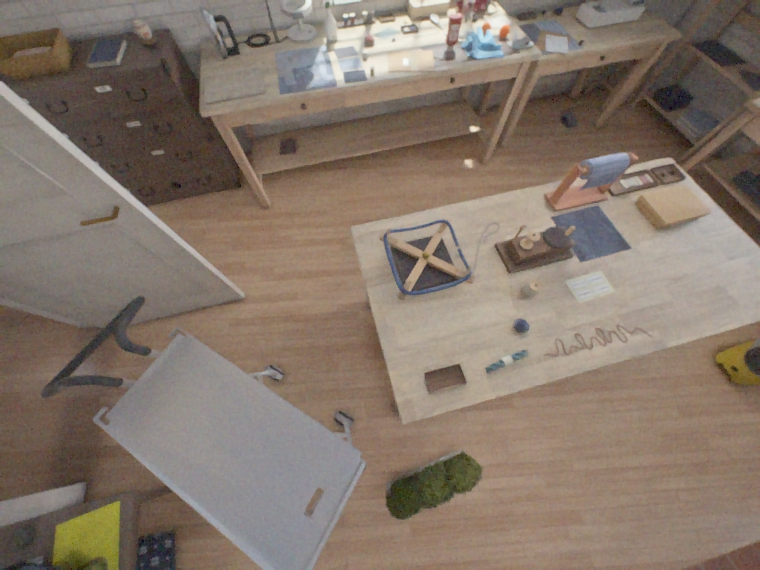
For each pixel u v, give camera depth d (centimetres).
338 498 76.6
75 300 152.6
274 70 170.2
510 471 154.7
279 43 183.0
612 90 267.1
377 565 139.0
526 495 150.0
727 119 215.9
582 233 117.3
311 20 190.8
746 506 146.7
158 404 87.3
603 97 289.9
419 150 261.1
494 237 117.2
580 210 122.4
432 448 159.8
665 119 274.3
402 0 193.5
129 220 115.8
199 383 89.8
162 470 79.9
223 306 198.2
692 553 139.2
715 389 170.8
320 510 75.5
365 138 239.9
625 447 158.7
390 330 101.1
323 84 163.4
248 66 172.4
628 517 145.5
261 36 186.1
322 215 230.9
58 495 141.3
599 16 200.7
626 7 203.1
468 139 266.4
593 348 97.3
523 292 106.0
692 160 213.5
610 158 106.4
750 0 213.3
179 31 179.3
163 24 174.7
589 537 142.3
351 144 237.0
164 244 132.8
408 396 91.7
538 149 259.5
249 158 259.9
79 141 182.1
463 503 149.0
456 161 254.5
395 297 106.5
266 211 233.5
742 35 222.0
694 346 181.8
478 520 145.9
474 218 121.5
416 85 176.2
